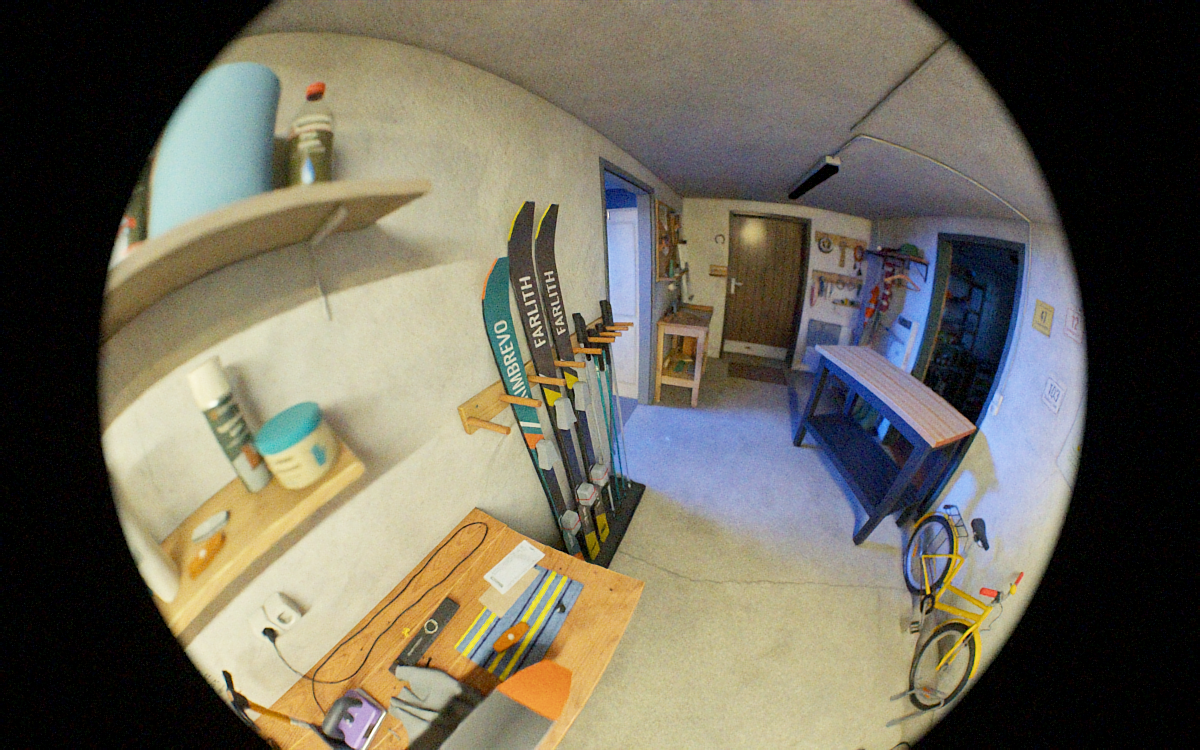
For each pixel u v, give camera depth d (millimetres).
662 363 2748
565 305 1128
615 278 2512
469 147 553
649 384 2751
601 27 340
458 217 598
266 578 213
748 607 1015
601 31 357
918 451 794
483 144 587
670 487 1872
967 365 1623
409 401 575
